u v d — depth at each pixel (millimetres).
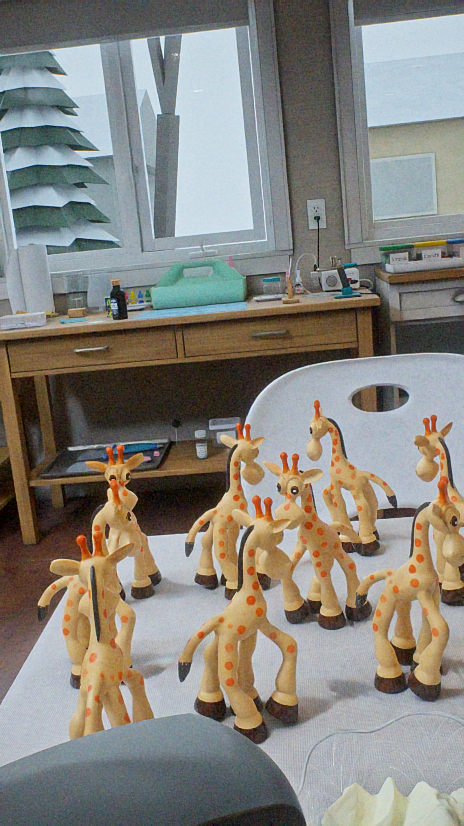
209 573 788
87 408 3611
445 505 556
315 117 3300
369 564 812
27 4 3319
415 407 1356
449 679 600
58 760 98
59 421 3630
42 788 92
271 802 91
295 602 702
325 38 3236
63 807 89
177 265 3311
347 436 1360
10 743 576
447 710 563
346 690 599
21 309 3398
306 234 3399
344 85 3257
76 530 3254
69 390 3598
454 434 1339
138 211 3551
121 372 3568
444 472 724
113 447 3441
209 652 568
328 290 3248
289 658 564
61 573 517
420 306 3025
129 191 3506
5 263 3601
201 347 2956
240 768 96
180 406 3585
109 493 650
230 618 553
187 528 3152
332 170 3340
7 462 3685
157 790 91
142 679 542
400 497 1328
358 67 3377
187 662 545
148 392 3580
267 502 554
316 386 1369
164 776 94
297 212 3383
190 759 97
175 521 3242
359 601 622
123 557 527
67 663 679
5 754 564
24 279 3350
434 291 3010
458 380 1347
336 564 820
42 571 2874
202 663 657
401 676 592
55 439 3508
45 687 645
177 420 3360
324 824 426
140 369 3560
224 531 763
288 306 2871
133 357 2977
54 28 3332
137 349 2970
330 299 2949
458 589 705
